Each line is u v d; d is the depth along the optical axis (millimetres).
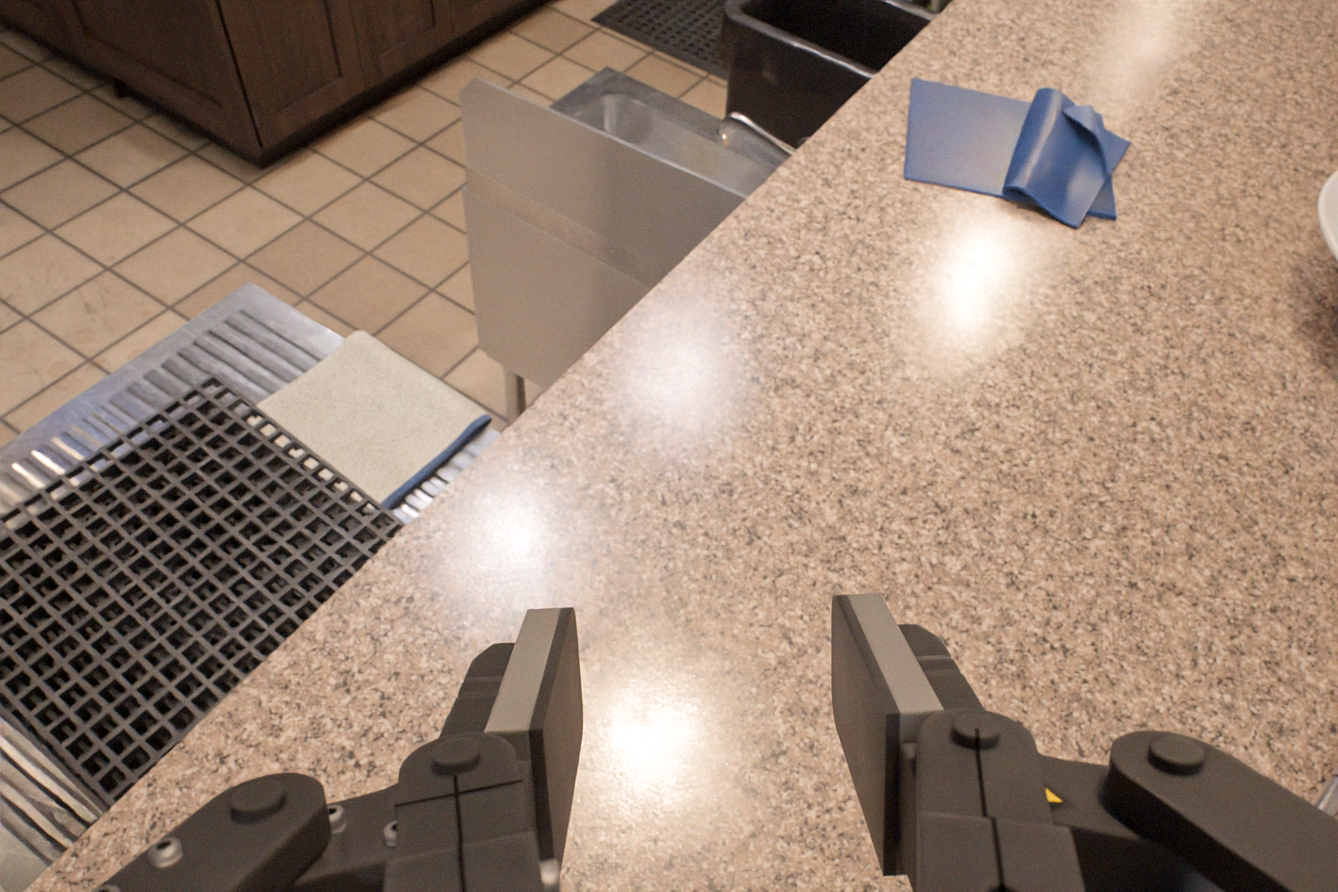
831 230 822
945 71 1001
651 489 637
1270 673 603
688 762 528
